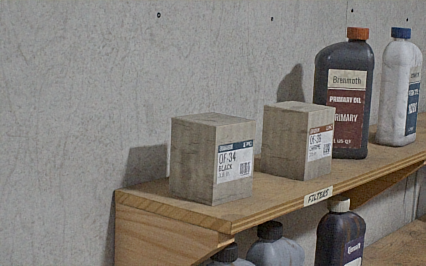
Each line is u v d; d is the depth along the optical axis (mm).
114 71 1044
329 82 1317
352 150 1341
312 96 1491
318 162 1201
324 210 1604
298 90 1444
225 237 985
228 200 1038
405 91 1455
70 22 966
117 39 1040
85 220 1041
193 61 1179
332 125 1217
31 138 943
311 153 1178
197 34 1177
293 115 1172
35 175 957
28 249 964
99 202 1058
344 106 1326
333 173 1236
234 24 1250
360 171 1258
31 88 932
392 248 1797
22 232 952
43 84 946
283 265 1172
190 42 1166
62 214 1005
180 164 1048
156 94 1122
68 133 993
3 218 924
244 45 1281
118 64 1049
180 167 1048
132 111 1086
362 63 1314
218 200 1023
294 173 1182
